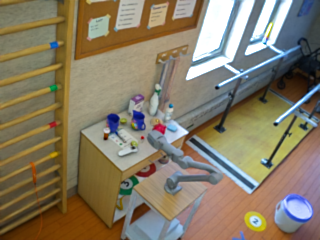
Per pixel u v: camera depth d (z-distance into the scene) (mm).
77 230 2596
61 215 2672
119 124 2528
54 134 2234
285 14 4177
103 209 2609
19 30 1455
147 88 2760
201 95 3650
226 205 3104
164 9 2285
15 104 1697
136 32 2220
